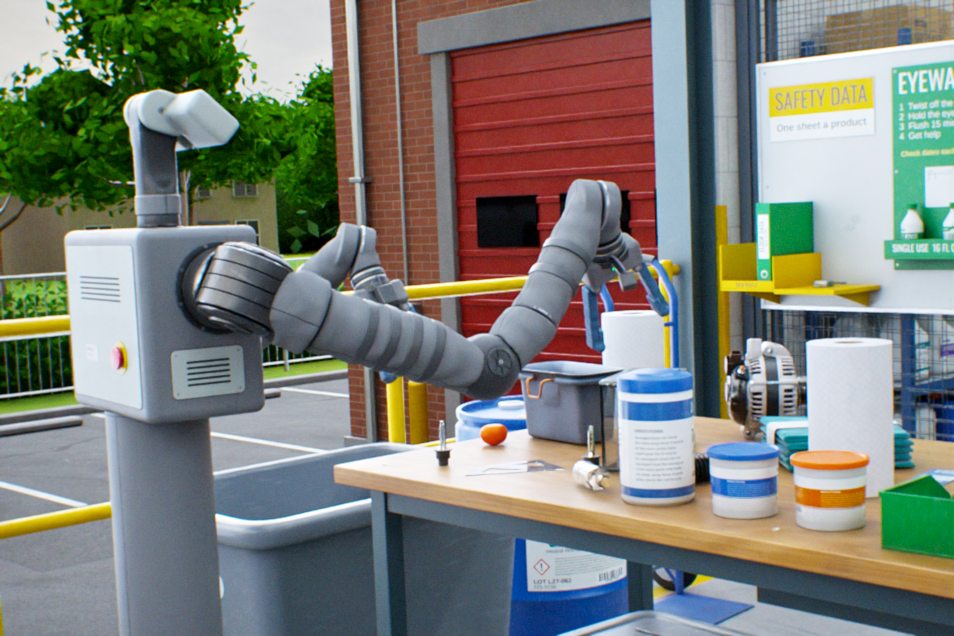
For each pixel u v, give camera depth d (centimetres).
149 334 189.1
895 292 466.9
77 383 212.5
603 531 203.8
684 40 489.6
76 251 207.7
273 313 184.0
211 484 207.0
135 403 193.1
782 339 504.8
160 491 200.5
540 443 265.1
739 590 463.1
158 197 201.9
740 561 191.9
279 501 337.4
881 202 467.5
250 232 196.7
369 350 190.8
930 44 449.1
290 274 185.6
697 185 508.6
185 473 201.9
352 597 289.4
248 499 331.2
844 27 474.8
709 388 513.9
